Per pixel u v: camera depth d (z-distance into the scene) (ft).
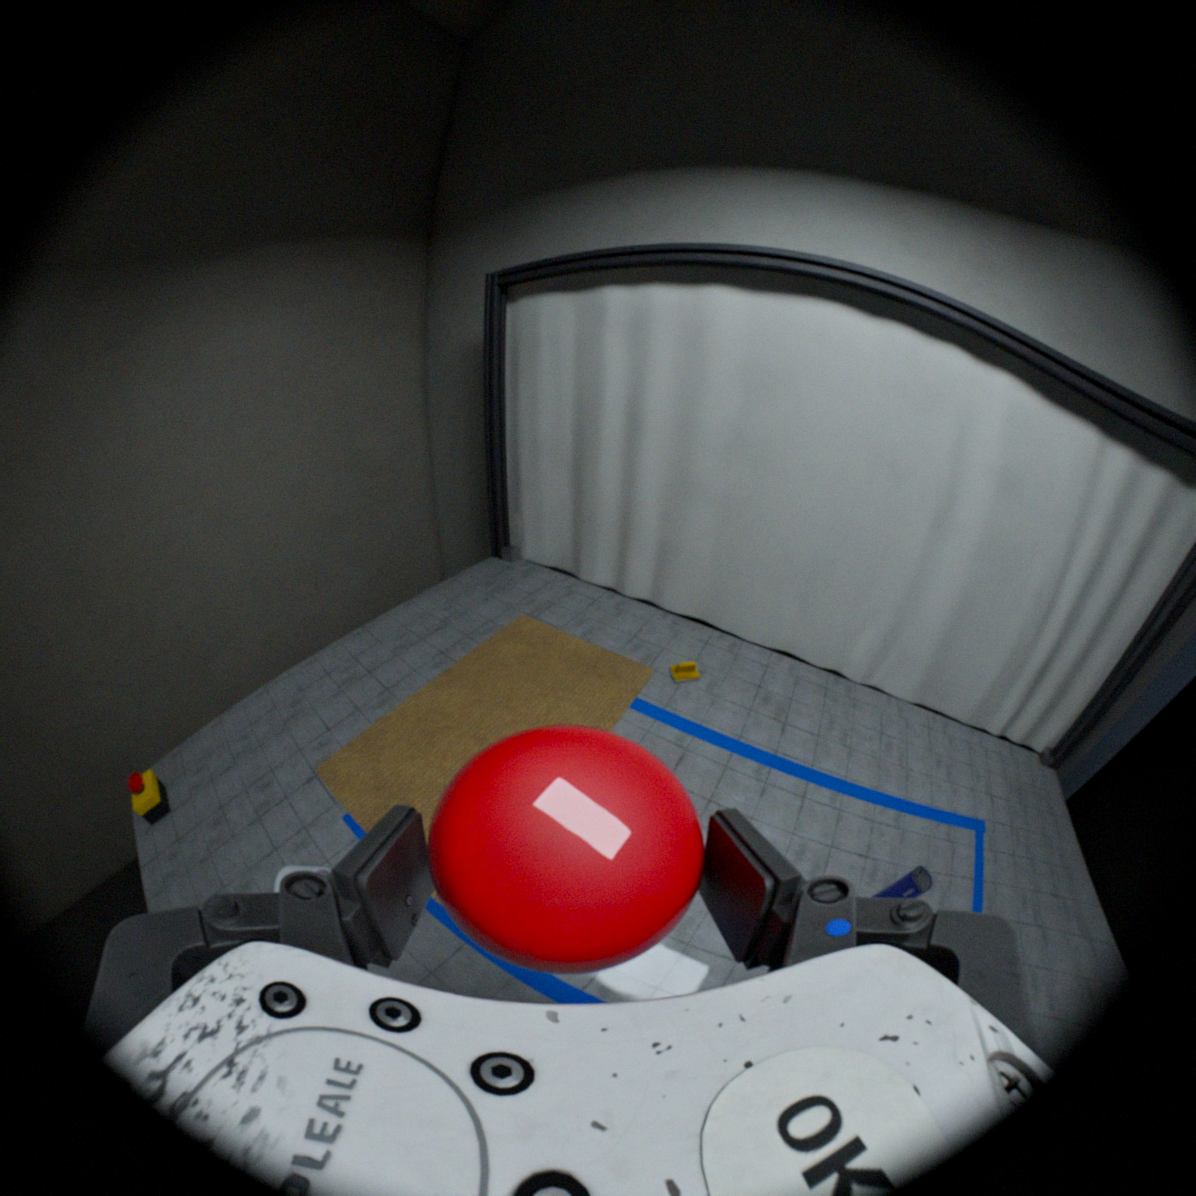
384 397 3.839
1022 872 0.551
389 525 4.605
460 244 2.962
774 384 1.803
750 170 1.297
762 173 1.268
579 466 2.812
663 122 1.243
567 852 0.233
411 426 4.335
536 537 3.338
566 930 0.197
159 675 2.122
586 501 2.886
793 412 1.803
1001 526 1.203
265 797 1.261
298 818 1.234
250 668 3.307
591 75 0.991
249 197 0.959
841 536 1.954
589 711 2.014
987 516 1.248
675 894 0.226
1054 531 0.888
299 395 2.921
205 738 1.406
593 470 2.727
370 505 4.261
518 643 2.482
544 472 2.997
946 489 1.400
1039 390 0.668
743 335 1.761
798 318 1.513
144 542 1.785
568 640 2.530
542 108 1.446
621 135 1.491
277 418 2.813
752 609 2.472
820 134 0.739
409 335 3.705
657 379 2.169
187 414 1.833
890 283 0.985
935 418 1.286
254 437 2.662
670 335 1.988
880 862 1.080
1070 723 0.899
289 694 1.894
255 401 2.498
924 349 1.139
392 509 4.563
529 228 2.518
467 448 4.270
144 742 1.835
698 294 1.754
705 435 2.170
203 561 2.533
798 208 1.340
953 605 1.571
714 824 0.285
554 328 2.370
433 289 3.469
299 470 3.286
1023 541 1.107
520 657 2.366
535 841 0.238
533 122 1.616
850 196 1.017
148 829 0.686
